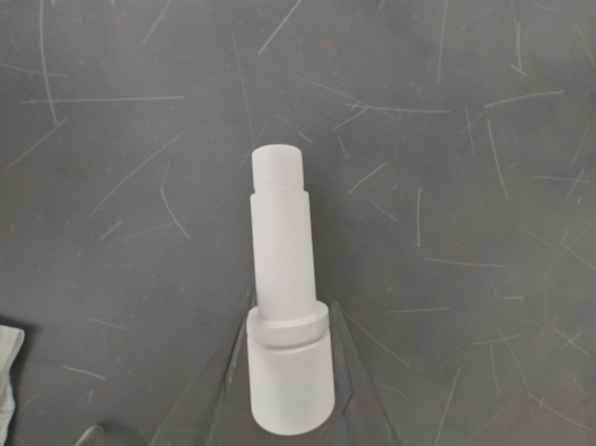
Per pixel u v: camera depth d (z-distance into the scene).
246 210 0.196
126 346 0.190
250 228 0.197
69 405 0.187
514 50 0.220
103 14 0.173
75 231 0.180
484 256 0.229
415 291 0.221
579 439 0.260
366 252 0.212
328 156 0.202
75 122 0.175
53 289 0.180
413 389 0.228
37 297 0.179
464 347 0.233
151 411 0.195
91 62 0.174
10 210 0.173
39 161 0.174
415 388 0.228
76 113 0.175
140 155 0.182
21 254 0.176
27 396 0.182
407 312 0.222
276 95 0.193
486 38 0.215
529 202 0.232
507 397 0.243
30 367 0.181
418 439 0.232
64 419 0.187
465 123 0.218
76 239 0.180
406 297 0.221
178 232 0.190
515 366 0.242
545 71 0.226
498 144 0.224
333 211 0.206
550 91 0.228
